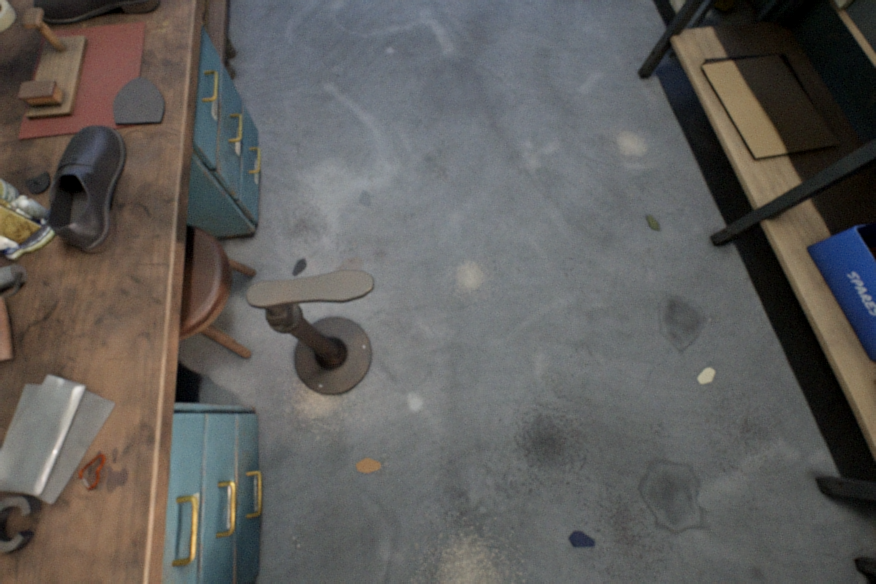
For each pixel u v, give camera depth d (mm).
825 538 1162
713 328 1382
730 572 1129
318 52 1799
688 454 1237
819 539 1161
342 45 1817
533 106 1714
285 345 1330
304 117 1667
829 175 1081
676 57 1837
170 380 718
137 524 618
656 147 1652
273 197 1529
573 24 1899
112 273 763
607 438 1249
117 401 681
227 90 1256
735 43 1573
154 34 987
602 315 1391
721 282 1444
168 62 955
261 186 1545
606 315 1391
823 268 1213
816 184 1116
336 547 1130
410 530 1149
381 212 1515
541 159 1617
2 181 791
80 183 814
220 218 1298
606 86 1765
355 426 1246
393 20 1881
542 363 1328
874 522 1177
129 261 772
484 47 1832
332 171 1575
